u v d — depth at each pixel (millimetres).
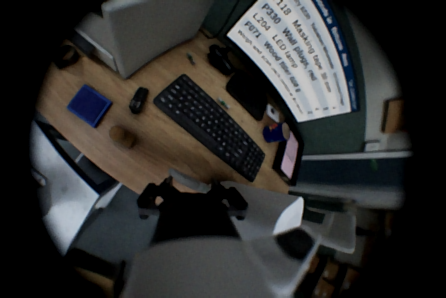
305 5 106
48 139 134
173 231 53
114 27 80
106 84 188
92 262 382
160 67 272
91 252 409
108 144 198
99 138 185
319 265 913
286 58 254
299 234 55
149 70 254
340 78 202
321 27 129
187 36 286
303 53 213
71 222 151
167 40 226
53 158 143
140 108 225
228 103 402
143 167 246
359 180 859
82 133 158
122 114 219
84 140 161
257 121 481
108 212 592
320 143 630
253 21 195
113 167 202
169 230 54
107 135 197
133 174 230
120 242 590
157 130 271
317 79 254
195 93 308
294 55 233
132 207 719
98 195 228
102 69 175
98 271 382
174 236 51
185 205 80
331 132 508
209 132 330
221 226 64
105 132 194
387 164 624
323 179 1321
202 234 55
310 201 1776
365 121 310
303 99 348
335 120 435
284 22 165
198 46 345
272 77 340
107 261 467
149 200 112
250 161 410
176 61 299
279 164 491
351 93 210
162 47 238
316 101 321
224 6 251
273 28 192
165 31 186
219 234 58
